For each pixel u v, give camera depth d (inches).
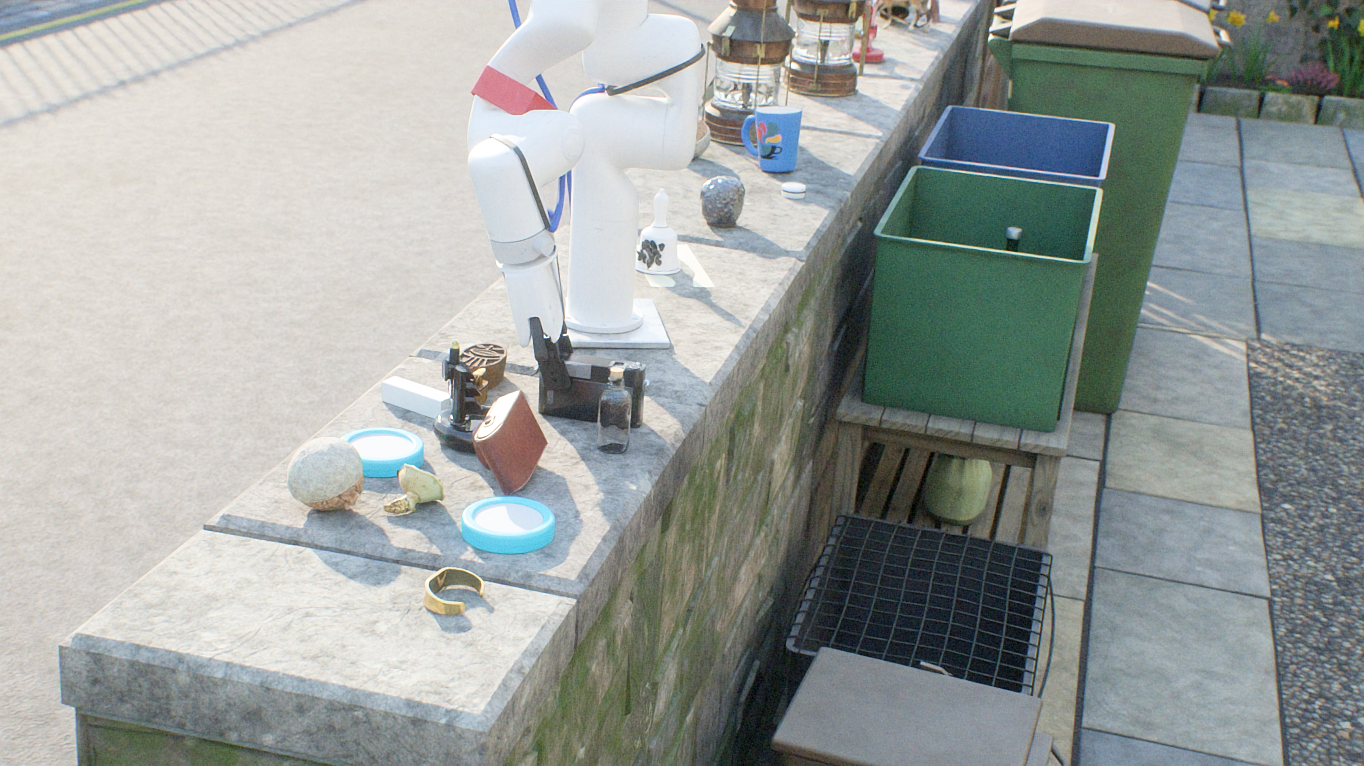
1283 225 269.67
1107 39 179.32
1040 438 133.92
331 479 74.67
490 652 66.62
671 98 93.56
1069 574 159.49
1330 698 143.55
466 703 63.28
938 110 193.52
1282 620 154.92
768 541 123.29
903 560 135.90
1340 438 193.93
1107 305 190.34
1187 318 227.26
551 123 81.70
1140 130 182.47
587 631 73.94
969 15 202.52
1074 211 149.73
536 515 75.89
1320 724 139.83
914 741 103.58
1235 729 137.86
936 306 133.65
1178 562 163.28
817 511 145.84
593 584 73.46
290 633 66.93
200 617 67.58
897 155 163.37
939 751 102.82
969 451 136.88
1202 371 209.66
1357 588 161.56
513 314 83.41
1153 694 141.58
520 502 76.71
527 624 68.68
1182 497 176.54
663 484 84.06
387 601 69.55
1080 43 179.98
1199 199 280.73
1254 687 143.78
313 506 75.65
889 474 168.92
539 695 68.24
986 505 164.03
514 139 80.88
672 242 108.96
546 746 73.11
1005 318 132.60
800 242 117.48
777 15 138.13
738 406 103.56
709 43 139.28
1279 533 170.92
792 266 112.67
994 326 133.05
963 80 217.23
